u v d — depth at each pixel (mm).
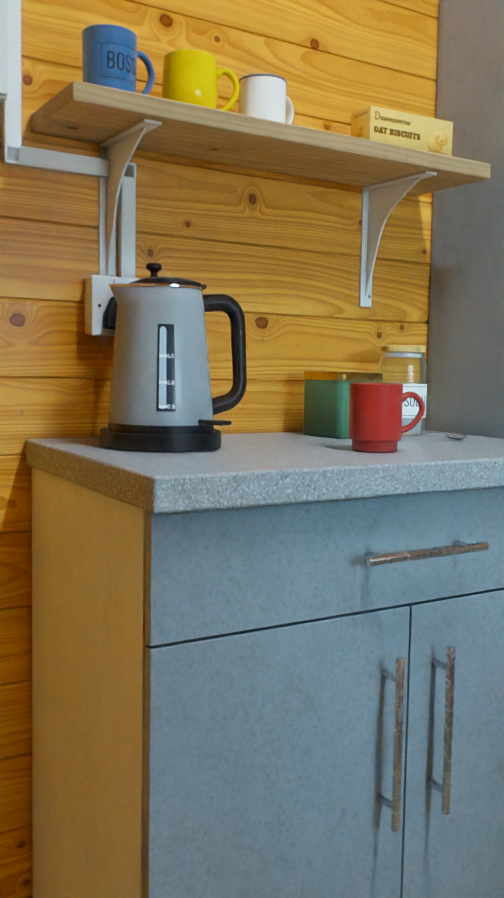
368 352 1705
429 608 1209
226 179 1508
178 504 954
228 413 1547
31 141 1325
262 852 1088
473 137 1656
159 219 1447
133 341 1205
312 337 1631
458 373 1707
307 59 1577
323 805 1135
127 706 1042
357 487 1086
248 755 1065
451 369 1723
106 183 1389
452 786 1261
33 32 1314
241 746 1059
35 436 1364
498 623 1286
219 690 1036
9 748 1381
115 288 1220
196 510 969
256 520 1045
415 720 1211
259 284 1560
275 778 1090
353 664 1143
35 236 1340
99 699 1124
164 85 1321
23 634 1378
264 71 1532
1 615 1357
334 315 1654
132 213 1403
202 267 1497
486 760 1295
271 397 1592
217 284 1515
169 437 1187
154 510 940
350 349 1680
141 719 1007
